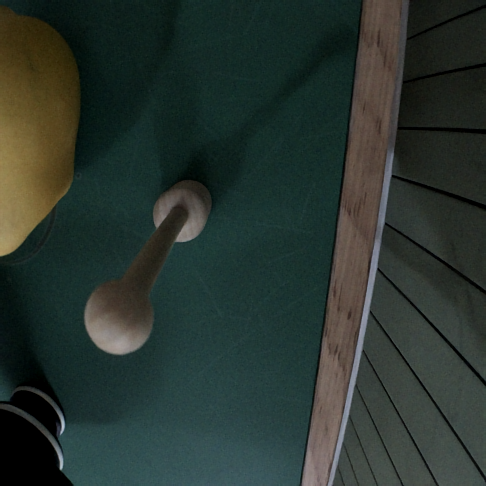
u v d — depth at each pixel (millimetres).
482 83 409
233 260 166
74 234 147
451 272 515
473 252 461
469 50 423
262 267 170
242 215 159
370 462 777
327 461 227
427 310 582
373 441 770
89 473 202
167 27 120
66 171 105
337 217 169
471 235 465
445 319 527
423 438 562
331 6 128
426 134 576
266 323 181
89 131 131
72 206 142
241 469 217
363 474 812
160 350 176
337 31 133
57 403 175
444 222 533
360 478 829
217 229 159
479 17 382
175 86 132
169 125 138
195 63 130
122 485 210
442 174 534
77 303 159
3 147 71
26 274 148
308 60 137
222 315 175
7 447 99
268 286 174
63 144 97
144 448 199
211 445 205
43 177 92
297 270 173
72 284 155
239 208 158
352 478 885
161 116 136
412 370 625
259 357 187
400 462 634
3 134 69
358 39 137
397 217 699
